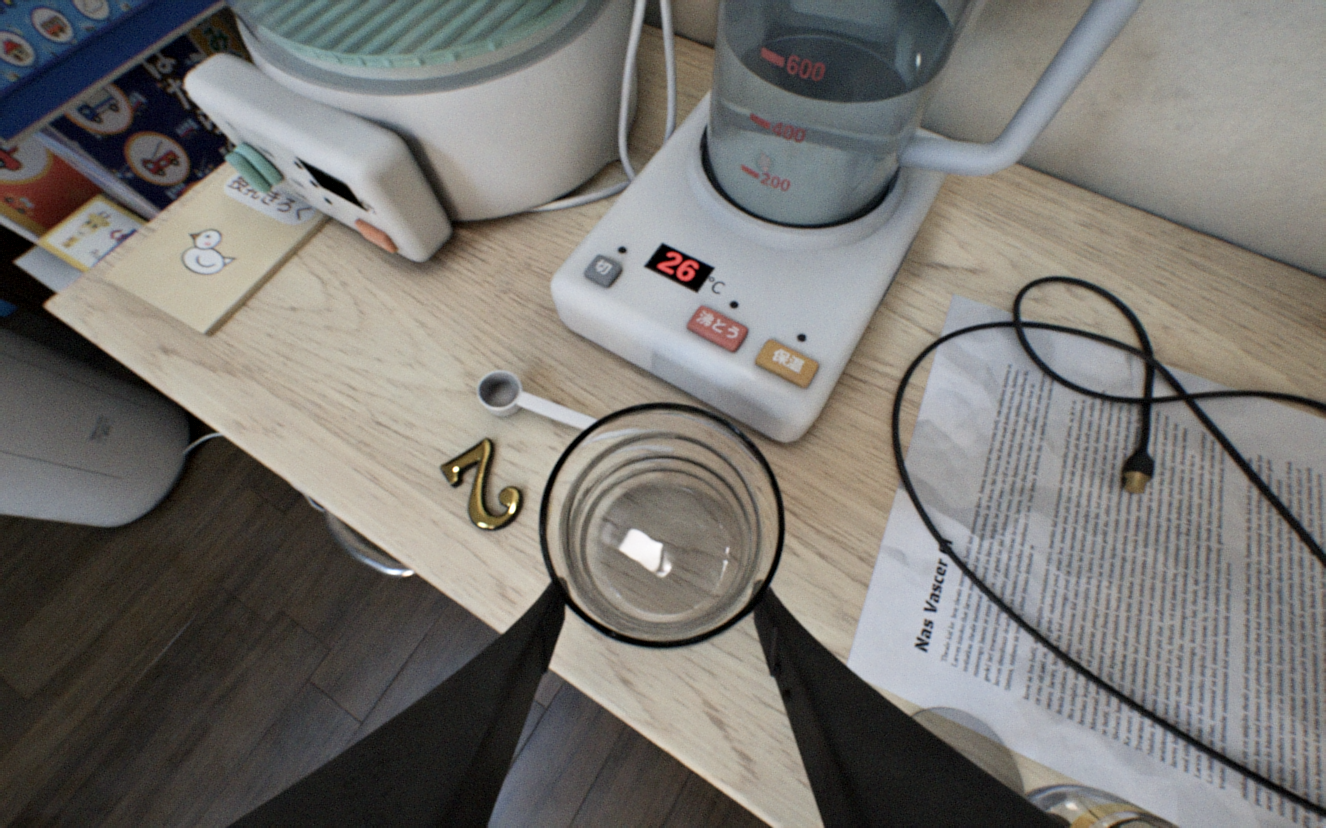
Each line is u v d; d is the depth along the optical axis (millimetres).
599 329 251
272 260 298
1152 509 243
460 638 992
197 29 569
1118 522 241
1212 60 251
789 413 221
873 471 252
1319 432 258
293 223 308
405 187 251
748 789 202
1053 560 235
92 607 1018
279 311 290
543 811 885
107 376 1006
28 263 784
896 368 274
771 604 144
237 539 1069
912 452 255
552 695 954
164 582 1036
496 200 294
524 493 248
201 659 981
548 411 251
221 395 270
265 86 248
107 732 935
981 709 212
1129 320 284
